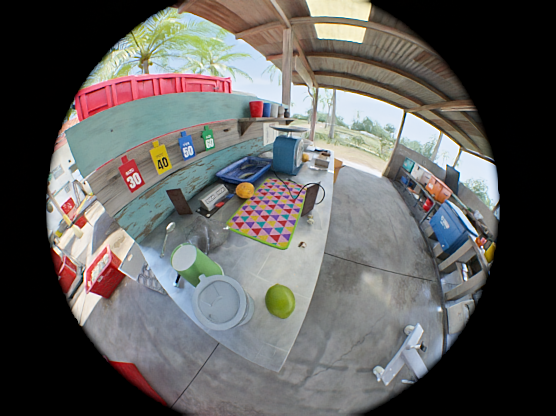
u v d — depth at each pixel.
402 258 0.962
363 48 0.506
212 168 0.556
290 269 0.277
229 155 0.634
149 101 0.176
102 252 0.542
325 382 0.257
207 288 0.146
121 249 0.911
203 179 0.527
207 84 1.761
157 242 0.303
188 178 0.447
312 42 0.724
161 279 0.217
